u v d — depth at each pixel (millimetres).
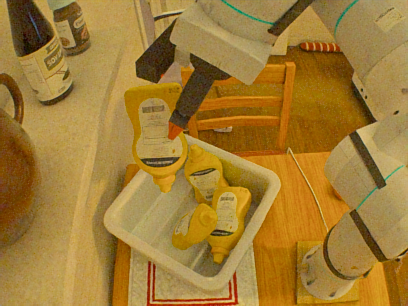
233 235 664
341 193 449
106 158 841
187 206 837
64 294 215
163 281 735
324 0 245
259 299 695
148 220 818
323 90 2230
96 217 733
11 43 373
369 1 204
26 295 211
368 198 395
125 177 943
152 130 484
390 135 400
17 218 205
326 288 635
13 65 388
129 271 758
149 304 697
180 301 701
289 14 246
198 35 269
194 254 752
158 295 712
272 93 2228
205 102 1140
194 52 287
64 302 211
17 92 278
